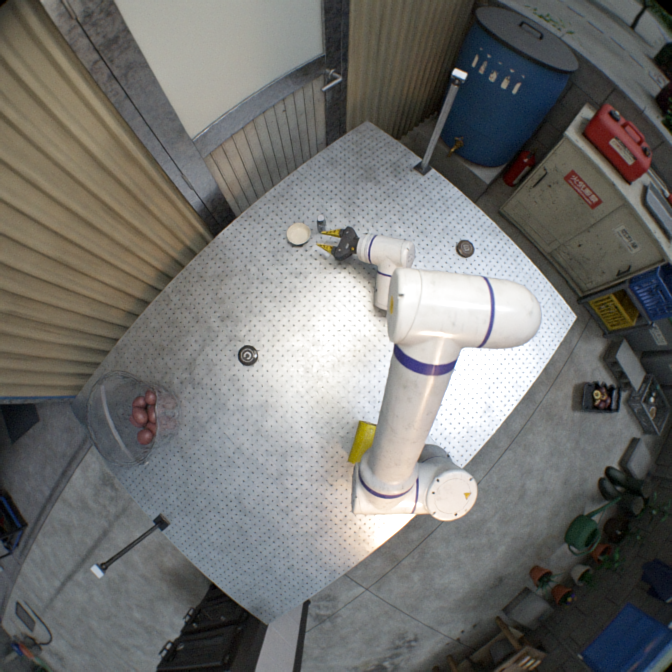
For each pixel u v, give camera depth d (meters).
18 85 0.261
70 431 1.793
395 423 0.601
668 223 0.974
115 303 1.074
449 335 0.453
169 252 1.153
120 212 0.798
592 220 1.303
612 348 1.788
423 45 1.170
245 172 1.171
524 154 1.656
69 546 1.667
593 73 0.889
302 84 0.948
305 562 1.033
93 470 1.759
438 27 1.096
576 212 1.364
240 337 1.141
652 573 0.740
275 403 1.111
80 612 1.565
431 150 1.075
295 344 1.136
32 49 0.218
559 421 1.771
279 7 0.581
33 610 1.508
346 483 1.073
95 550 1.673
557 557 1.634
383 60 1.132
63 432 1.792
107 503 1.729
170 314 1.155
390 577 1.664
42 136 0.410
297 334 1.140
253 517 1.058
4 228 0.466
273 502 1.066
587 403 1.708
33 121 0.365
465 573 1.652
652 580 0.701
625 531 1.440
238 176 1.158
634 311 1.568
